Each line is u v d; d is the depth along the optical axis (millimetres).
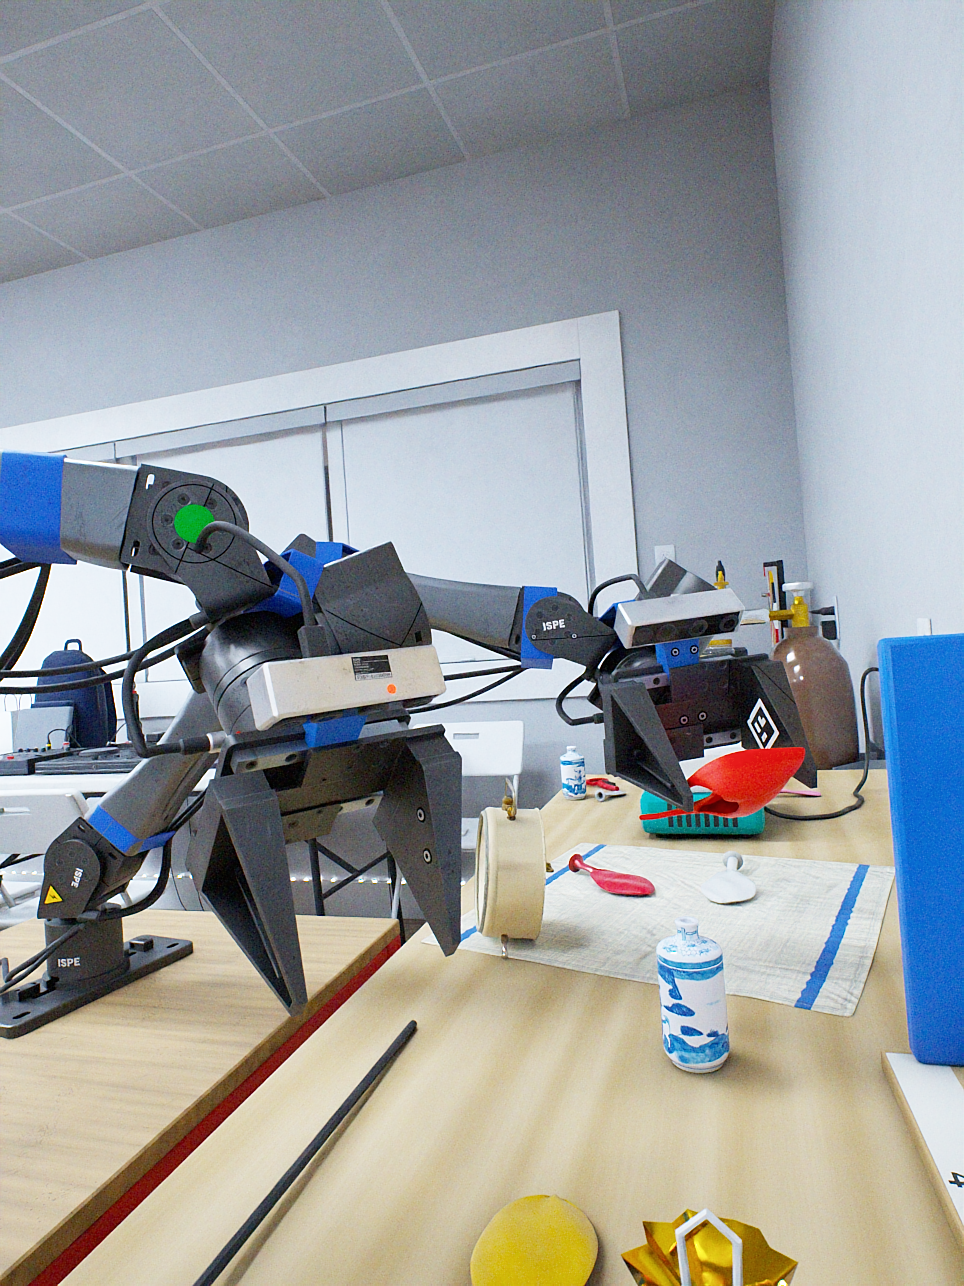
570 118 2898
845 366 1696
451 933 396
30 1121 512
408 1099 467
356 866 3251
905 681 445
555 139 3000
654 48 2580
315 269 3306
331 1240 358
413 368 3154
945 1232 338
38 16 2287
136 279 3578
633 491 2913
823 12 1635
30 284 3761
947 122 913
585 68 2649
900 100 1105
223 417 3418
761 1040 505
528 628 663
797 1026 520
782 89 2409
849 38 1405
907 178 1099
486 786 3083
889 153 1187
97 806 700
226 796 351
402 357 3168
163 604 3590
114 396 3615
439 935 404
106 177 3054
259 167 3058
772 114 2738
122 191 3150
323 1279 336
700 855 927
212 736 428
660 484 2884
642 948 663
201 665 454
